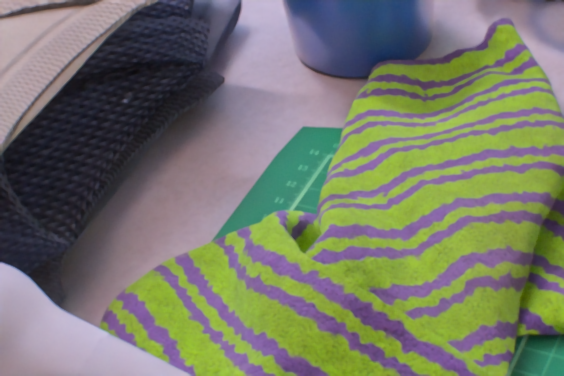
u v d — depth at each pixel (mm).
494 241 424
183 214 490
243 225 477
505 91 500
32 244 446
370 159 471
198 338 431
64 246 446
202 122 534
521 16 565
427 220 435
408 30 534
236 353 417
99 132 494
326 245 422
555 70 532
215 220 485
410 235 436
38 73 462
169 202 497
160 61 523
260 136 522
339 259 420
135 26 543
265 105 538
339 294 398
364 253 424
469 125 481
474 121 484
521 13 567
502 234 427
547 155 462
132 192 504
